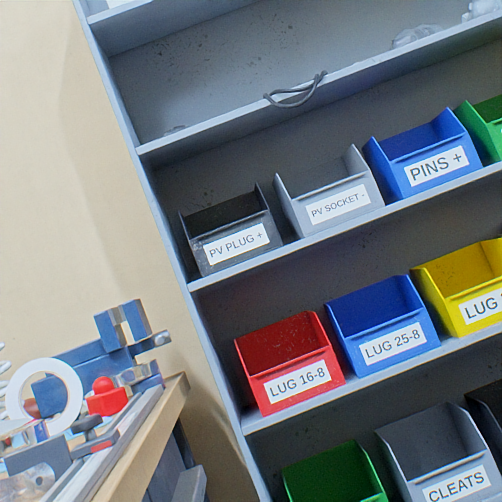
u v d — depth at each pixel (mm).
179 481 1591
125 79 2225
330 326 2129
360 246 2159
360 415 2096
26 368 1770
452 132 2026
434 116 2211
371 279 2147
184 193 2179
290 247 1871
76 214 2209
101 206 2212
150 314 2170
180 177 2186
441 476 1812
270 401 1834
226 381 1953
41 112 2250
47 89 2259
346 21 2250
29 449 1092
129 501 949
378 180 2100
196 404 2136
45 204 2212
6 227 2203
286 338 2086
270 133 2204
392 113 2212
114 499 884
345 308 2098
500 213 2172
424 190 1905
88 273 2185
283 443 2086
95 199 2215
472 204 2176
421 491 1807
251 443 1994
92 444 1093
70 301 2174
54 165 2228
